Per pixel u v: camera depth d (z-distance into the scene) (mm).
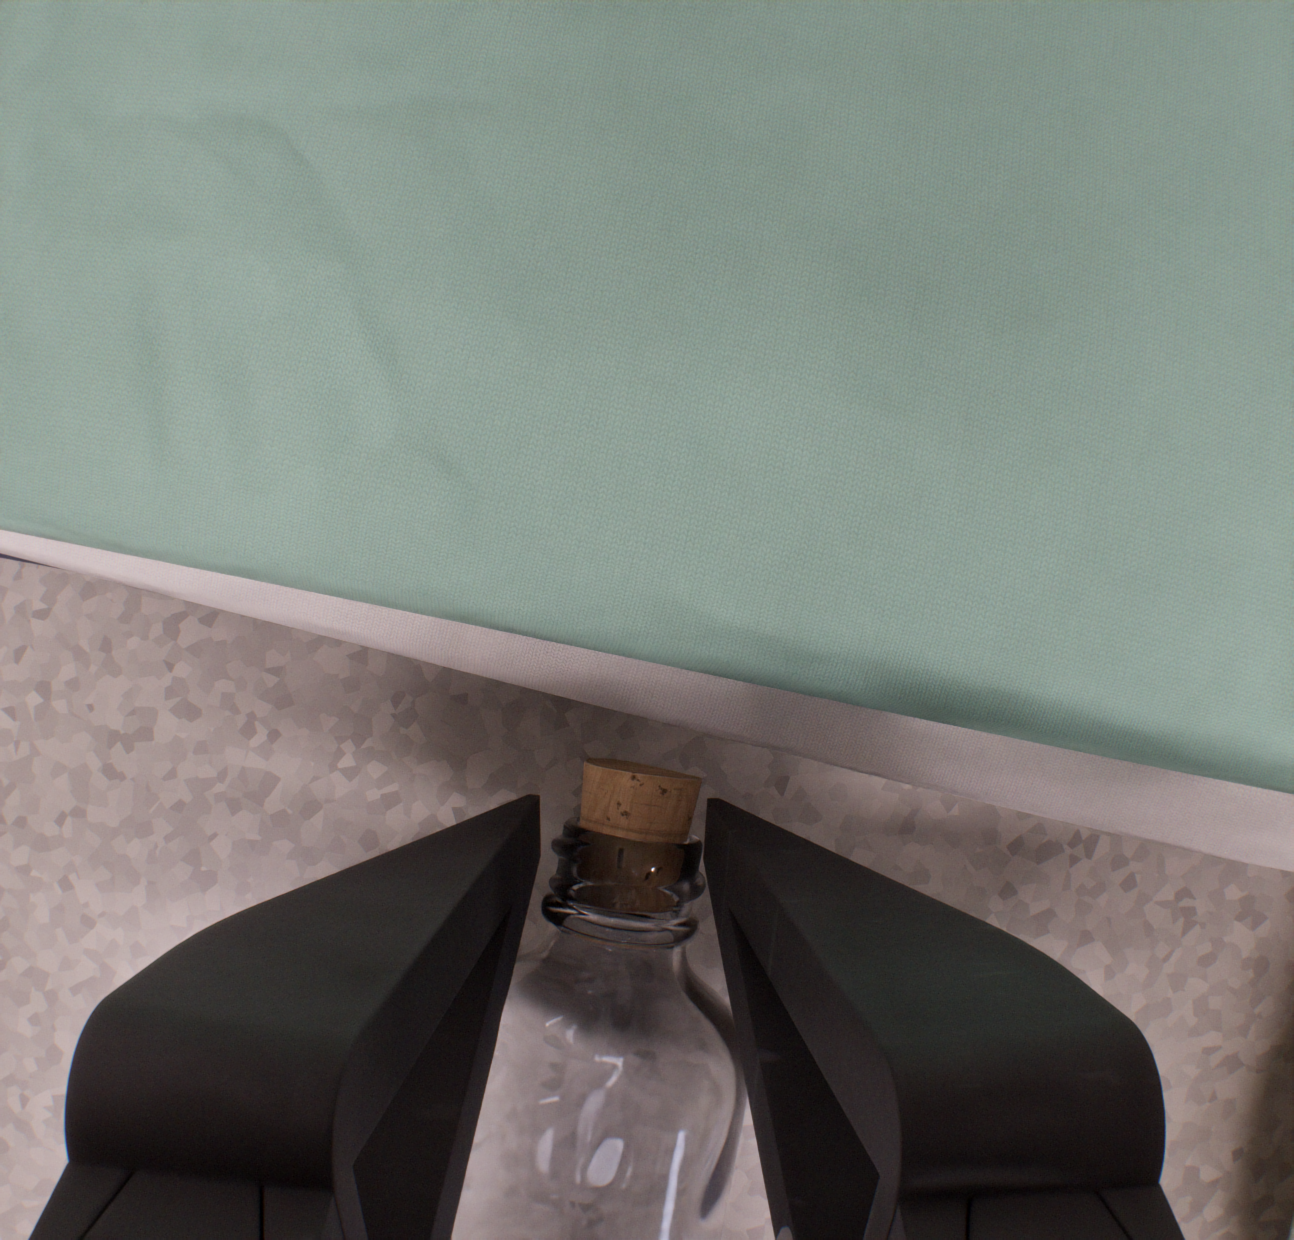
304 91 115
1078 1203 66
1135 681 112
